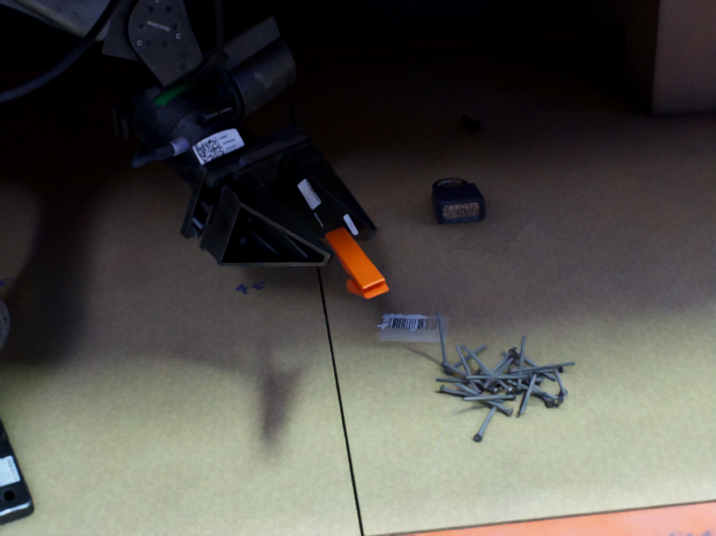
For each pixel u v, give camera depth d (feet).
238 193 2.712
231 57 2.956
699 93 4.675
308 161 2.867
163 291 3.613
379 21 6.262
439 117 4.807
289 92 5.160
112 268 3.762
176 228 3.999
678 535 2.549
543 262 3.671
